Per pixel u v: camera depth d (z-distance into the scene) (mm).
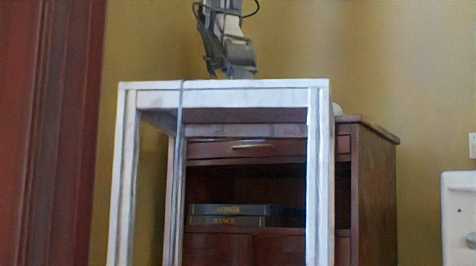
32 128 1259
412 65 1980
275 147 1680
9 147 1187
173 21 2015
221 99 1227
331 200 1519
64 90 1386
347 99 2065
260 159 1703
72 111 1364
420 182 1906
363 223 1582
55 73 1339
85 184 1400
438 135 1905
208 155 1780
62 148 1359
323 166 1167
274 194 2093
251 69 1432
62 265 1303
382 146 1791
